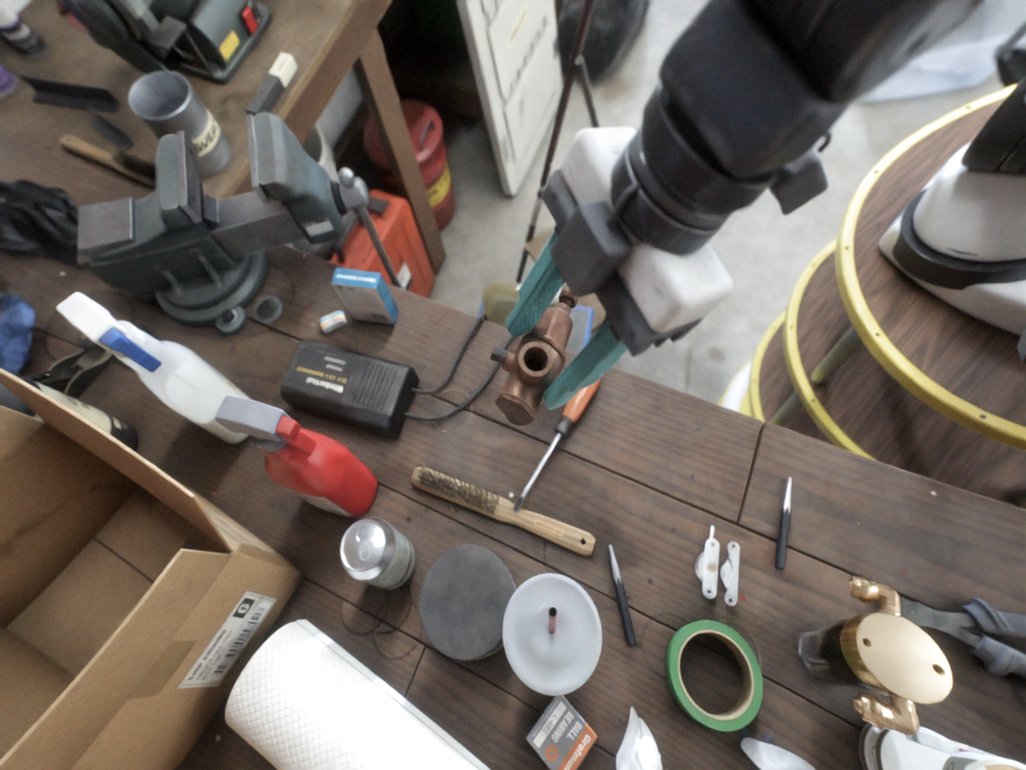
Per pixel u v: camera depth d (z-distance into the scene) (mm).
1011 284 791
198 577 546
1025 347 498
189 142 817
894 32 188
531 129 2122
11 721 633
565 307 438
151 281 887
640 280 288
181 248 846
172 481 521
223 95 1175
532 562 718
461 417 808
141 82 1026
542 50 2036
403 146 1621
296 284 936
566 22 2203
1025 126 688
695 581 688
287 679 602
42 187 1018
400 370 786
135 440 847
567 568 711
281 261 958
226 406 542
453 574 638
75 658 743
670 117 257
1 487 681
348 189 866
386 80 1463
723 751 623
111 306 960
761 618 666
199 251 858
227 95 1174
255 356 891
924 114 2073
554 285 380
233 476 816
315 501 699
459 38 2165
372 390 779
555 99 2278
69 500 748
